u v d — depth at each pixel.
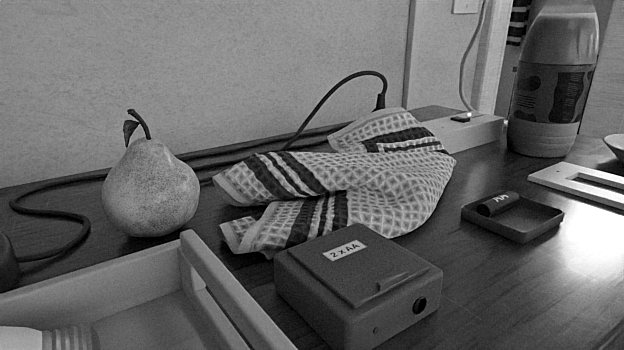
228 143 0.608
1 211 0.403
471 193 0.435
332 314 0.224
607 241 0.343
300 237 0.313
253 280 0.295
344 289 0.233
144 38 0.498
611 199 0.404
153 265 0.260
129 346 0.230
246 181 0.389
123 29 0.482
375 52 0.720
